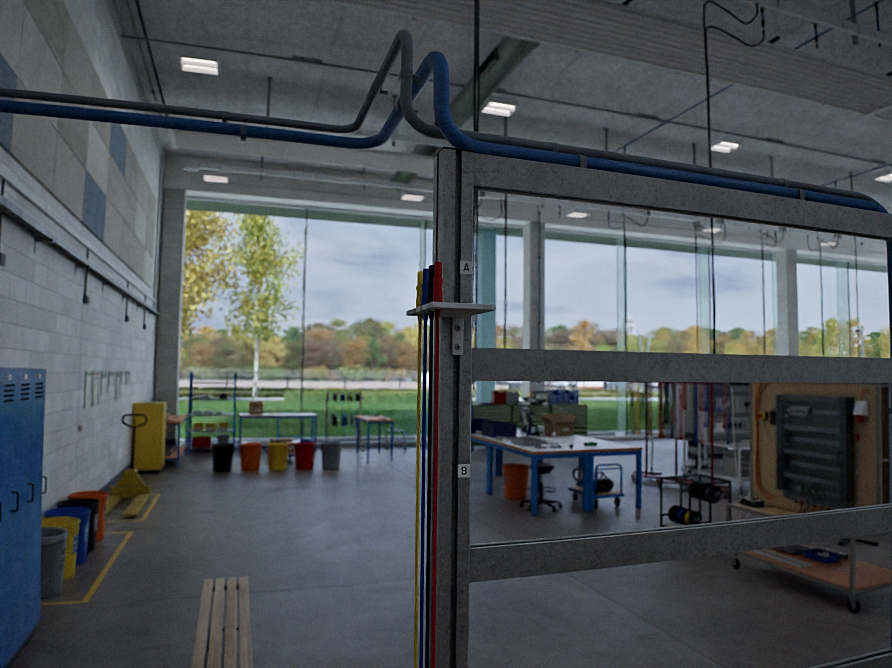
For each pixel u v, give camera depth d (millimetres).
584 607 4978
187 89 10738
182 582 5393
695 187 884
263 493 9504
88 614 4582
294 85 10617
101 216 7881
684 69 8239
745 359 896
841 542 6706
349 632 4439
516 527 7632
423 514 678
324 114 11845
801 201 949
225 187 14383
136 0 7800
